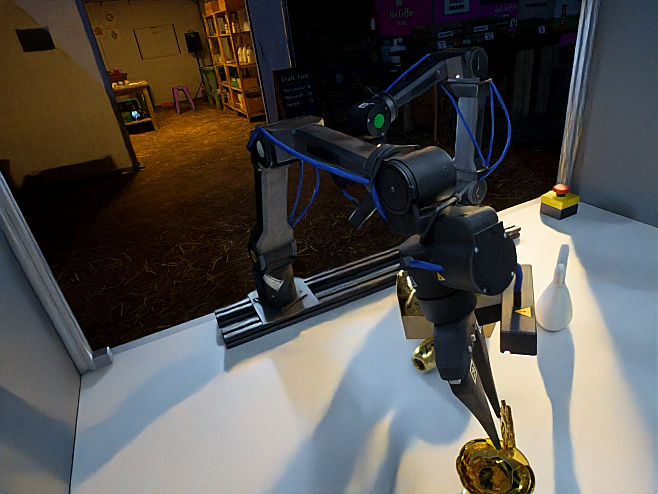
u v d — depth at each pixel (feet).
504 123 15.898
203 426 2.223
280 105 16.296
